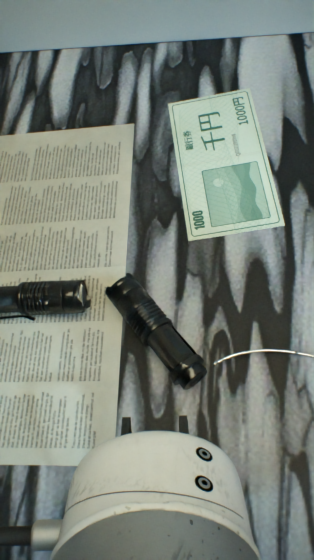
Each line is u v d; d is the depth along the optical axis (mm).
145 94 460
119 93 466
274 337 338
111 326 361
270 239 372
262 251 369
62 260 393
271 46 461
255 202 388
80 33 488
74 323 367
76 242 399
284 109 426
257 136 416
